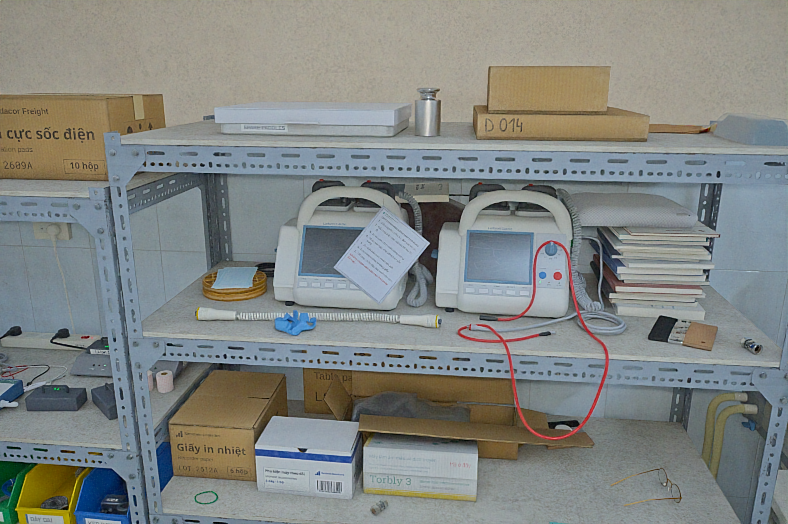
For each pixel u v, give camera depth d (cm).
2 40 204.7
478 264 162.0
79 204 145.6
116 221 145.9
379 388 206.7
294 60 196.5
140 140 140.3
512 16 186.2
